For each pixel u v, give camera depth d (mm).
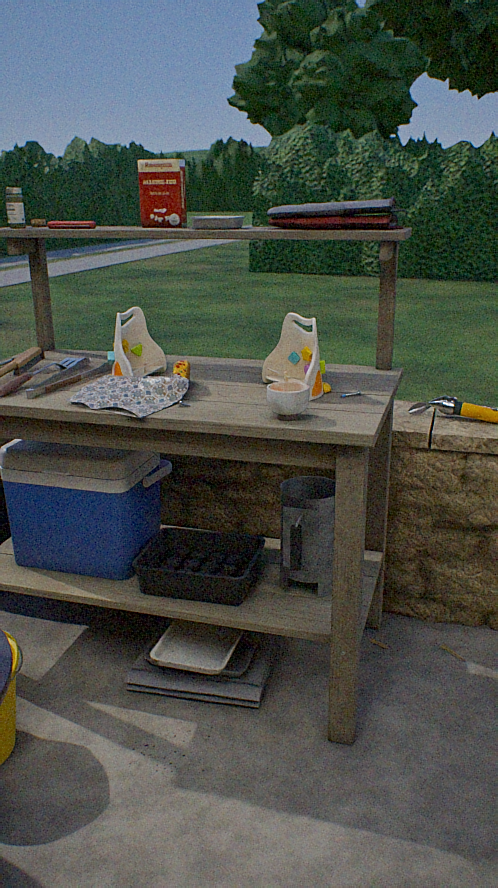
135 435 1638
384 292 1875
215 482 2298
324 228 1756
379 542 2074
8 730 1659
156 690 1887
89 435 1673
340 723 1704
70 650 2087
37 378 1885
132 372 1753
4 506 2356
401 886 1371
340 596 1598
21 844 1466
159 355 1917
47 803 1564
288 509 1759
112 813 1536
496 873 1393
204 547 2022
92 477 1845
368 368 1954
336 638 1634
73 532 1921
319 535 1784
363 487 1504
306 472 2176
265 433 1493
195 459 2262
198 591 1814
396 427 2059
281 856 1435
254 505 2257
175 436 1610
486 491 2031
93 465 1835
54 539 1947
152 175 1920
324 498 1754
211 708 1847
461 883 1374
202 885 1376
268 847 1454
